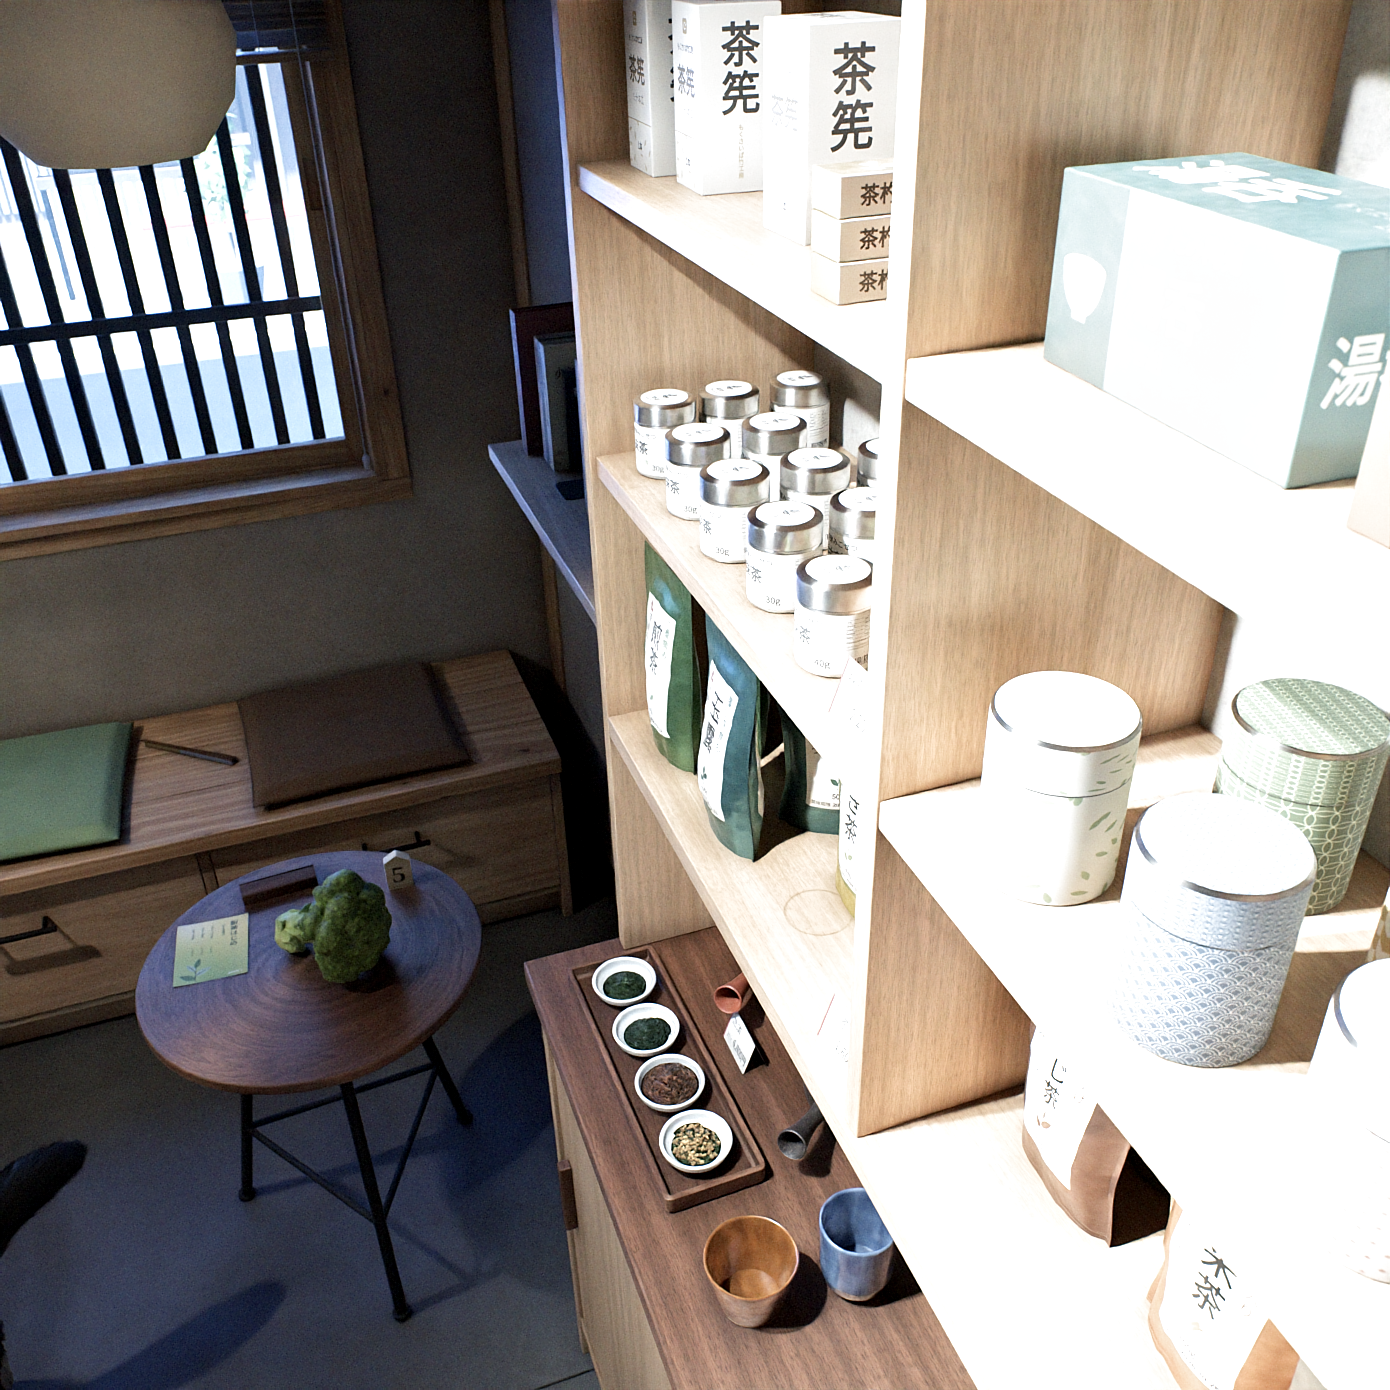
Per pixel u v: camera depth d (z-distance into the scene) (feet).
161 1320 6.503
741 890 3.725
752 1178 4.129
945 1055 2.940
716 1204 4.099
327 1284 6.652
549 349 5.907
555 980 4.960
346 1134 7.458
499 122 7.691
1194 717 2.675
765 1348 3.691
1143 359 1.777
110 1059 7.982
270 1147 6.693
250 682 8.871
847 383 3.940
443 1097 7.673
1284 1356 2.207
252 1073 5.500
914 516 2.186
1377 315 1.477
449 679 9.074
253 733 8.303
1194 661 2.594
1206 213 1.607
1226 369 1.623
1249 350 1.578
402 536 8.739
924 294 1.990
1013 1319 2.594
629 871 4.904
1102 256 1.823
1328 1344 1.544
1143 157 2.006
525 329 6.083
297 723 8.324
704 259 2.788
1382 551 1.418
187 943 6.193
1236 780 2.135
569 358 5.960
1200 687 2.637
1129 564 2.407
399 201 7.712
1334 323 1.464
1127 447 1.694
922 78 1.825
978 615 2.340
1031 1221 2.783
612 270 3.769
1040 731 2.087
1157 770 2.546
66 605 8.188
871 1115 2.953
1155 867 1.804
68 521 7.854
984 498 2.218
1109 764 2.069
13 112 3.867
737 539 3.324
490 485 8.779
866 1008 2.764
